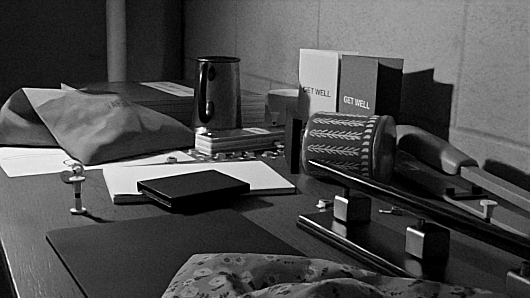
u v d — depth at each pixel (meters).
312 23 1.361
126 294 0.528
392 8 1.124
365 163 0.843
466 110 0.982
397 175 0.922
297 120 0.947
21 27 1.888
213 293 0.503
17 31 1.885
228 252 0.620
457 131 1.002
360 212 0.687
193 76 2.007
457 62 0.994
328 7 1.303
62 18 1.927
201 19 1.918
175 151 1.041
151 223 0.694
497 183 0.742
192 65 2.008
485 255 0.648
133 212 0.743
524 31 0.882
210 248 0.628
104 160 0.954
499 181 0.749
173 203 0.733
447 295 0.508
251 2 1.614
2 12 1.861
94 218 0.720
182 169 0.904
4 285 2.003
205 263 0.553
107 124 0.994
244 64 1.671
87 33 1.963
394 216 0.756
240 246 0.636
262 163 0.951
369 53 1.190
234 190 0.781
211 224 0.695
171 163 0.968
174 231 0.672
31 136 1.030
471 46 0.967
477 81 0.960
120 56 1.680
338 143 0.853
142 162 0.966
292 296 0.392
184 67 2.074
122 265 0.584
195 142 1.050
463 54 0.982
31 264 0.595
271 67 1.538
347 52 1.165
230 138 1.033
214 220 0.708
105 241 0.640
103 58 1.995
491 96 0.938
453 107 1.006
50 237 0.647
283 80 1.489
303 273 0.544
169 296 0.510
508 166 0.918
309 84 1.186
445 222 0.567
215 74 1.138
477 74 0.959
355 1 1.220
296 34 1.423
